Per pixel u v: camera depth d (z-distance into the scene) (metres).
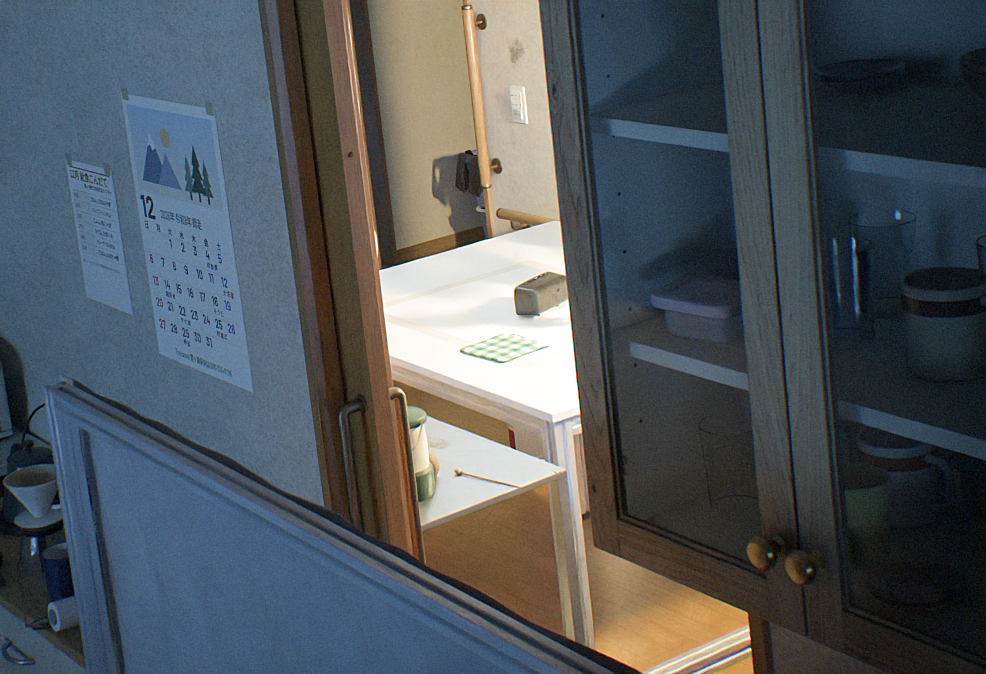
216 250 3.365
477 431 6.398
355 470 3.148
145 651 2.386
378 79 8.477
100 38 3.582
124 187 3.638
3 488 4.176
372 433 3.140
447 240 8.783
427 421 3.952
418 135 8.633
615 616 4.956
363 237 3.071
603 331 1.967
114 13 3.508
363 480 3.200
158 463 2.125
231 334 3.387
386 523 3.166
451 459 3.725
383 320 3.208
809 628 1.798
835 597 1.759
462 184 8.273
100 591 2.441
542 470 3.614
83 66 3.675
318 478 3.233
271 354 3.279
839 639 1.767
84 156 3.764
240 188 3.242
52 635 3.405
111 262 3.762
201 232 3.400
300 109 3.069
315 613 1.951
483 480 3.600
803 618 1.803
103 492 2.397
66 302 4.008
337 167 3.049
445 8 8.636
